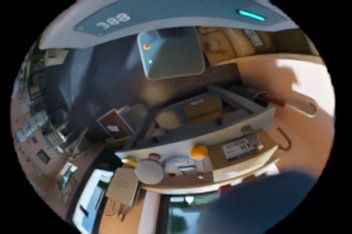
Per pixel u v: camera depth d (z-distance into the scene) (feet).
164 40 1.559
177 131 1.366
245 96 1.862
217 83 2.810
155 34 1.205
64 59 1.873
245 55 0.818
